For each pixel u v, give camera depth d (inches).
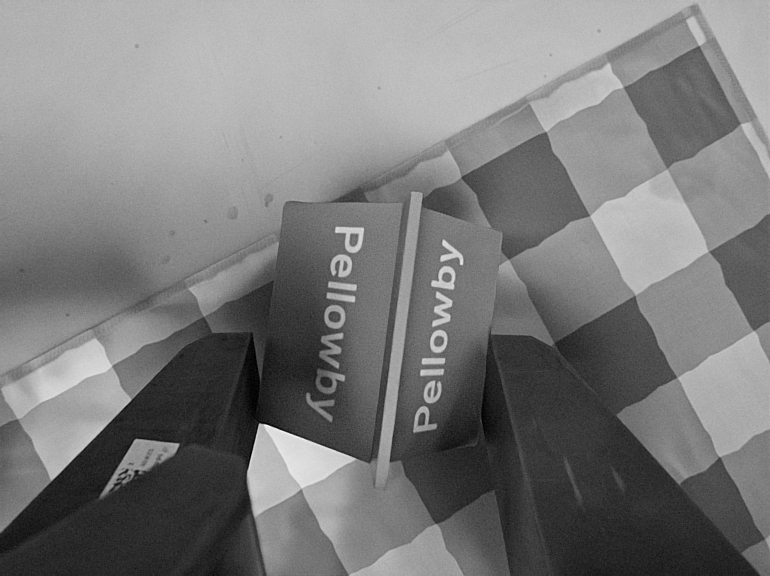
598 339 8.42
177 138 7.97
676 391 8.54
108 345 7.79
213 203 8.00
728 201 8.65
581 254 8.42
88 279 7.83
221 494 2.35
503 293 8.30
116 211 7.88
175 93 7.98
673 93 8.62
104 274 7.85
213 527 2.13
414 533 8.12
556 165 8.41
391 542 8.08
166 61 7.98
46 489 3.86
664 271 8.53
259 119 8.08
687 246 8.57
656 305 8.51
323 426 4.74
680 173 8.59
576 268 8.41
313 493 8.00
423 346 4.71
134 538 2.12
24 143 7.79
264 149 8.08
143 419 4.38
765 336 8.68
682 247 8.57
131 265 7.88
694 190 8.60
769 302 8.70
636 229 8.51
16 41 7.80
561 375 4.85
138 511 2.29
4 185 7.75
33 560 2.06
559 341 8.37
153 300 7.84
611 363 8.43
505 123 8.36
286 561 7.95
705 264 8.61
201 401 4.53
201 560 2.02
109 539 2.13
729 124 8.70
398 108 8.27
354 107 8.21
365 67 8.23
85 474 3.96
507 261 8.32
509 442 4.45
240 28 8.08
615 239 8.47
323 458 8.02
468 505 8.19
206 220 7.99
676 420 8.53
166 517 2.23
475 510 8.20
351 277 4.72
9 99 7.78
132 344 7.81
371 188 8.15
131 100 7.93
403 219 4.25
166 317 7.86
